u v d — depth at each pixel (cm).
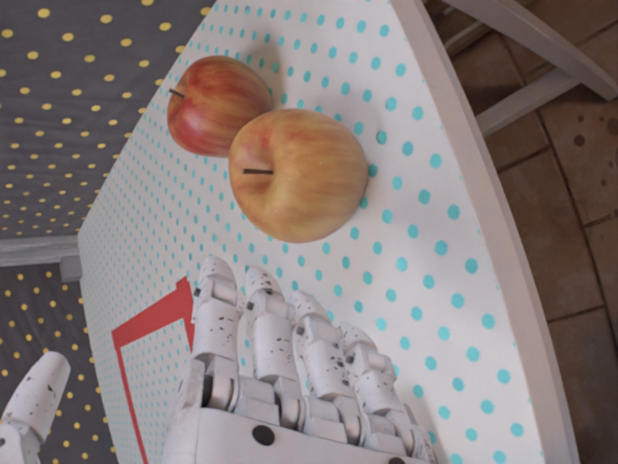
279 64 31.4
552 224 87.3
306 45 29.1
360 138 26.0
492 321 20.3
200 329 13.8
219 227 38.8
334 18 26.9
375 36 24.6
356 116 26.1
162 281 49.3
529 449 18.7
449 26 86.5
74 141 52.5
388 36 23.9
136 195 54.5
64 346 77.3
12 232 71.7
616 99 74.3
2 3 29.0
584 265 82.3
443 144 21.8
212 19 38.6
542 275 89.5
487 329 20.5
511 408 19.5
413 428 14.3
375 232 25.6
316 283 29.6
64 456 69.9
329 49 27.5
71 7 32.6
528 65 88.2
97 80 43.2
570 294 84.8
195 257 42.6
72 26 34.8
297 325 18.0
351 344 18.0
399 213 24.2
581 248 82.7
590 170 80.3
